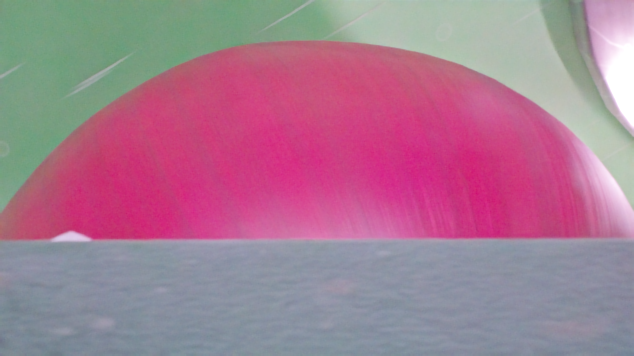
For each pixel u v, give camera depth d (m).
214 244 0.053
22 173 0.194
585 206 0.160
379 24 0.199
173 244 0.053
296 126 0.154
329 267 0.050
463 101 0.161
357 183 0.150
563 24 0.205
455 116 0.158
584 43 0.202
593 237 0.159
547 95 0.208
